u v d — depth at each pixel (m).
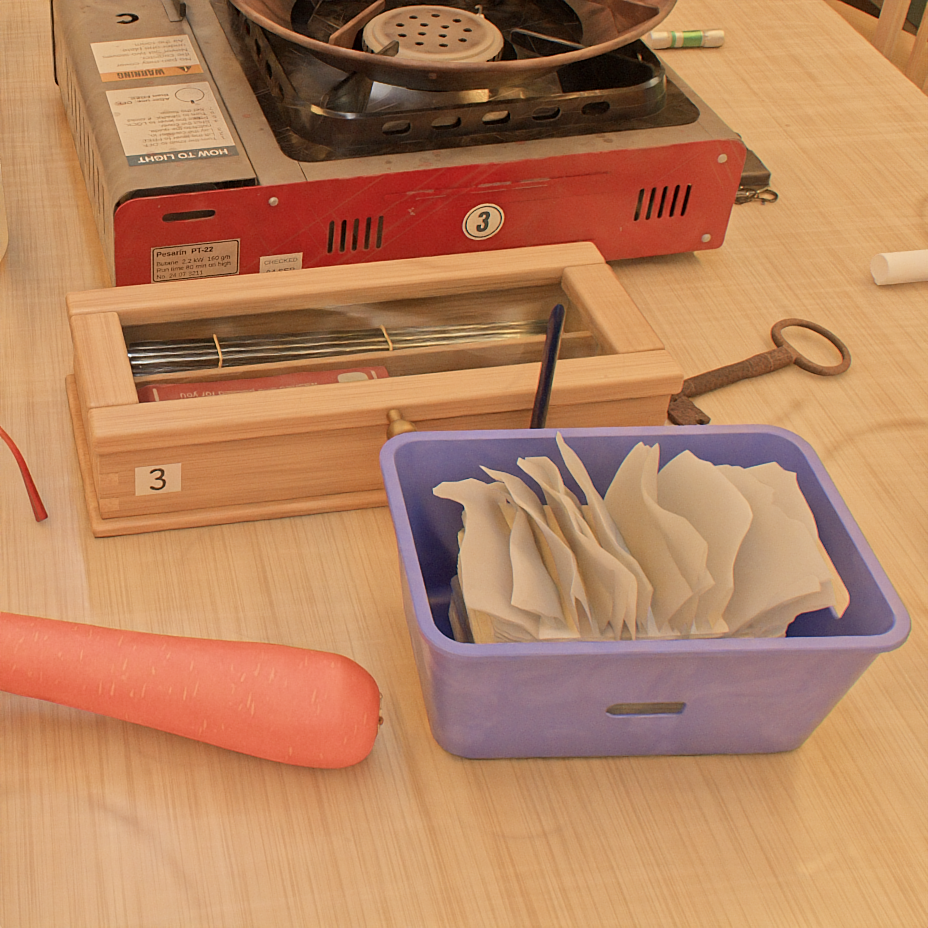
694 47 1.133
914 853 0.589
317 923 0.573
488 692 0.589
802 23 1.159
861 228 0.934
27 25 1.199
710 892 0.579
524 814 0.609
